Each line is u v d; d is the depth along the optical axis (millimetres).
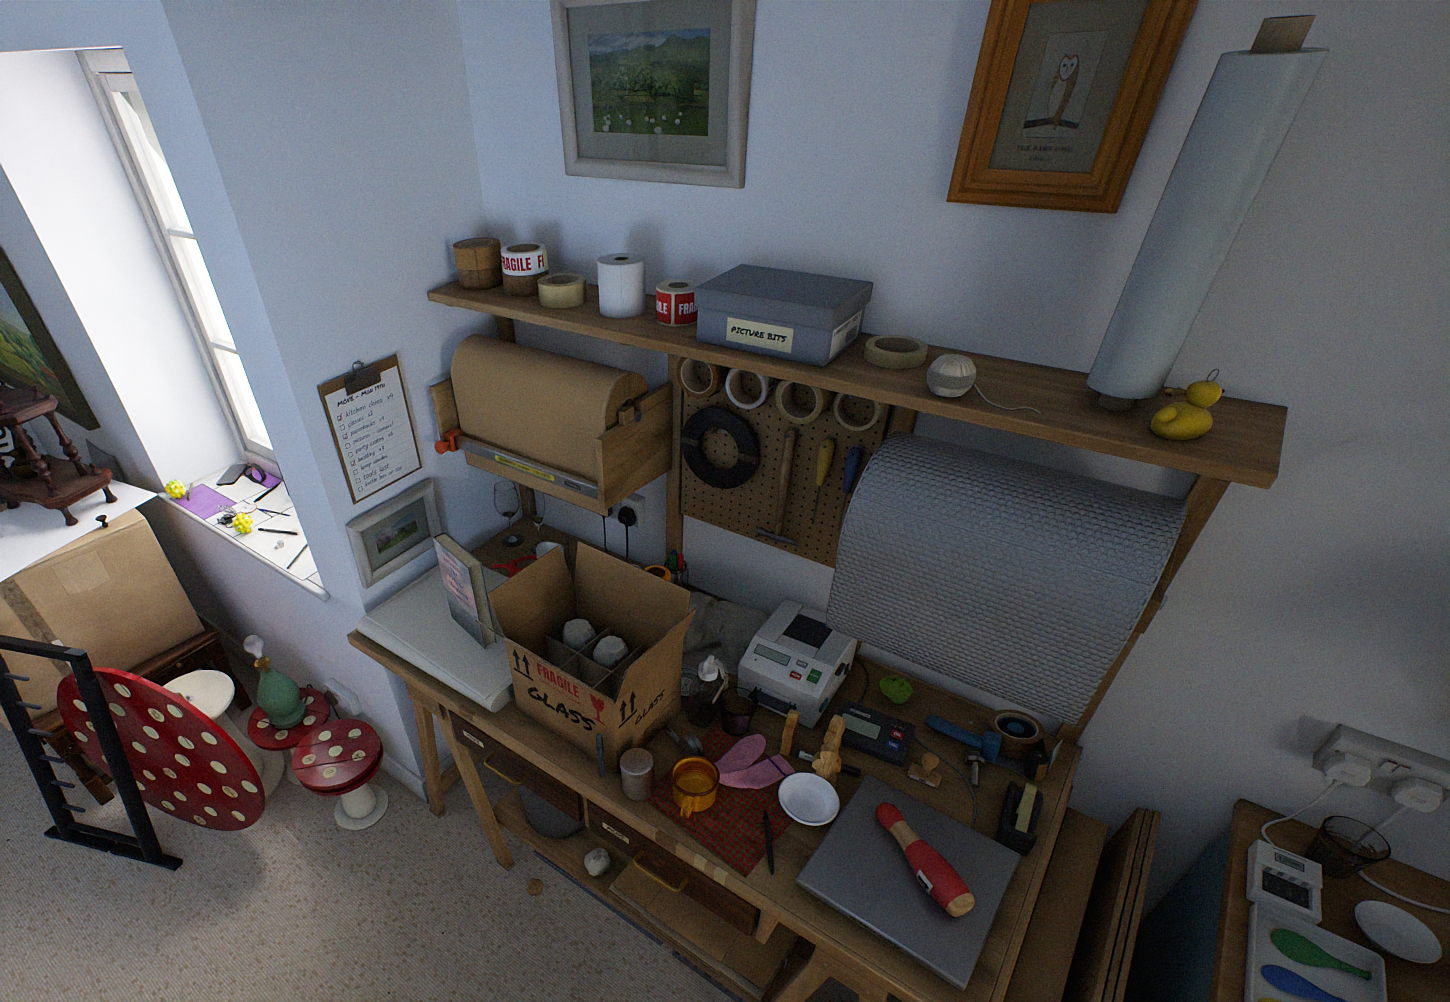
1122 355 1014
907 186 1208
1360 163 899
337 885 2305
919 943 1196
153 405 2458
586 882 2048
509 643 1552
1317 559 1130
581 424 1631
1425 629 1096
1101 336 1150
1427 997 1115
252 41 1283
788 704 1585
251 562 2406
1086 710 1472
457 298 1691
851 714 1580
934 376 1114
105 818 2551
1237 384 1078
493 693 1678
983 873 1286
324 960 2118
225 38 1250
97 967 2137
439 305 1815
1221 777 1403
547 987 2028
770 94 1265
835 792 1435
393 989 2044
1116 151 1007
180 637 2635
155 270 2316
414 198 1648
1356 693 1193
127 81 1919
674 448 1799
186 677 2458
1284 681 1247
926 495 1159
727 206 1420
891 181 1219
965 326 1266
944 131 1137
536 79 1533
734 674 1752
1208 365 1087
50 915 2274
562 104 1498
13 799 2638
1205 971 1227
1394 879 1259
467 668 1747
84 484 2342
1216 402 1077
